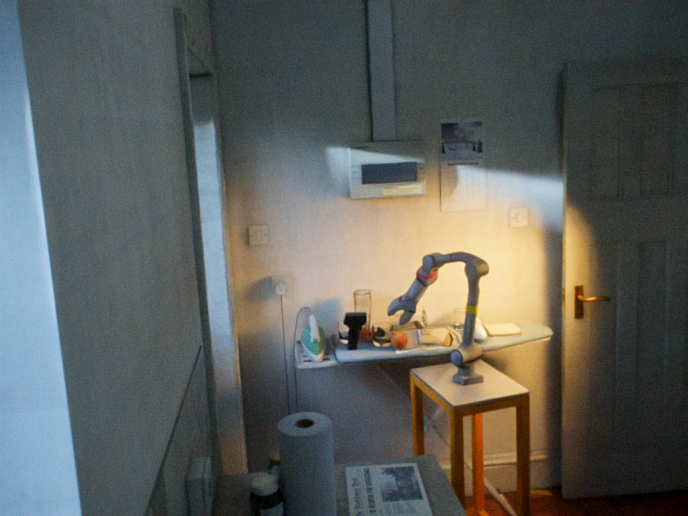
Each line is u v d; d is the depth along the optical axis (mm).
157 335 1085
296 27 2721
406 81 2803
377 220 2884
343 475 1669
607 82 2734
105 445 734
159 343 1098
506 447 3122
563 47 2852
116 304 826
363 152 2743
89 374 692
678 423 2998
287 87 2755
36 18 603
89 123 758
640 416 2997
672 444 3014
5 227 584
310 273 2890
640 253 2873
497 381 2435
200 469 1262
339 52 2755
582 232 2831
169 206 1302
